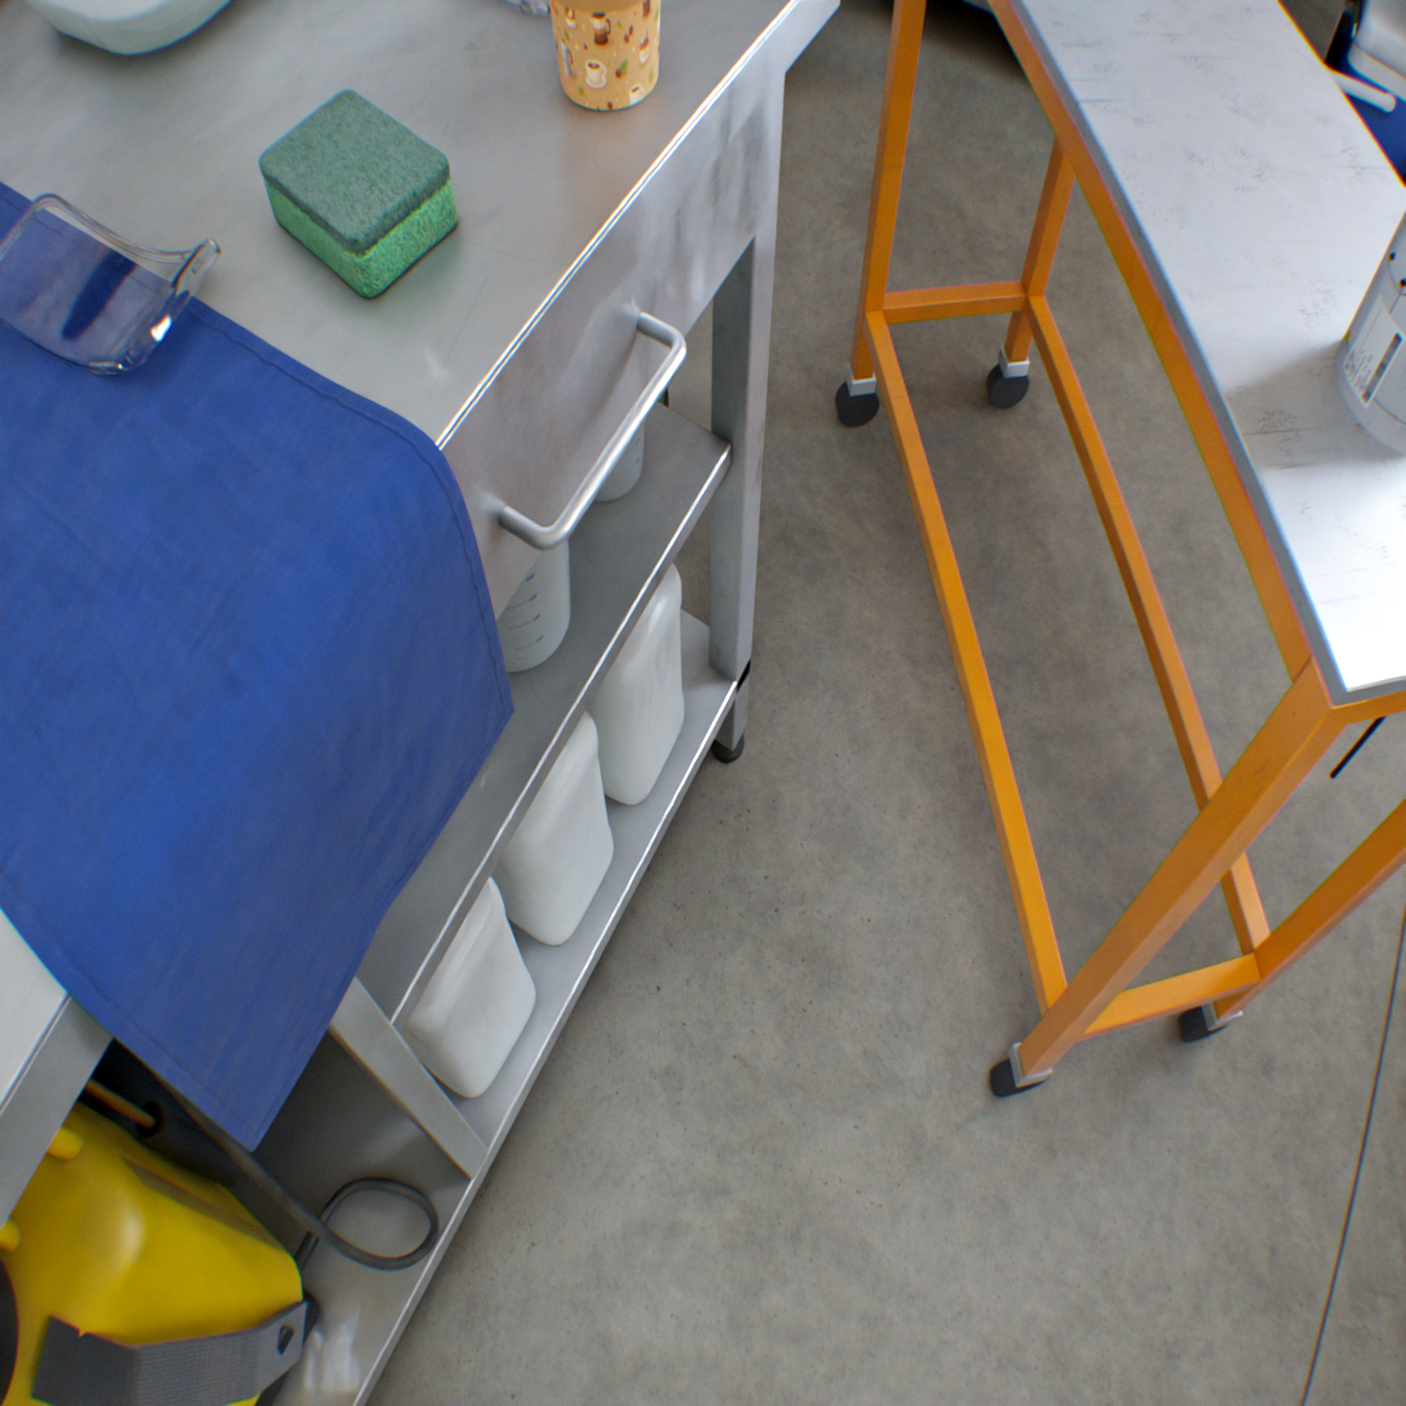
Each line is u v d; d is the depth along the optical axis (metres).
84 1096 0.931
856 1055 1.216
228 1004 0.414
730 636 1.166
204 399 0.455
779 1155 1.167
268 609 0.401
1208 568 1.516
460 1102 1.022
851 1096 1.195
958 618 1.225
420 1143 1.004
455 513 0.457
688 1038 1.224
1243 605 1.488
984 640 1.457
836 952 1.269
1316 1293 1.082
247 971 0.420
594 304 0.525
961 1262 1.115
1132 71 0.767
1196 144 0.728
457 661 0.500
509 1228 1.130
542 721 0.824
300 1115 1.011
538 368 0.498
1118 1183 1.147
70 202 0.527
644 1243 1.126
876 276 1.394
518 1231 1.128
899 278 1.765
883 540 1.527
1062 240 1.822
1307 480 0.588
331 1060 1.036
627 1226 1.133
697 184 0.605
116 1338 0.597
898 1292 1.103
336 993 0.502
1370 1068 1.193
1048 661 1.443
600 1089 1.198
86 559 0.418
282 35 0.589
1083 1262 1.111
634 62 0.526
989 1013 1.236
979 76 2.041
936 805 1.351
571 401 0.567
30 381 0.465
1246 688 1.428
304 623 0.403
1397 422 0.588
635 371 0.627
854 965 1.262
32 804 0.368
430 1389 1.054
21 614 0.405
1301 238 0.687
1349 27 1.734
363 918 0.509
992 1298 1.098
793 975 1.257
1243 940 1.074
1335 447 0.601
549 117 0.542
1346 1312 1.070
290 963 0.451
